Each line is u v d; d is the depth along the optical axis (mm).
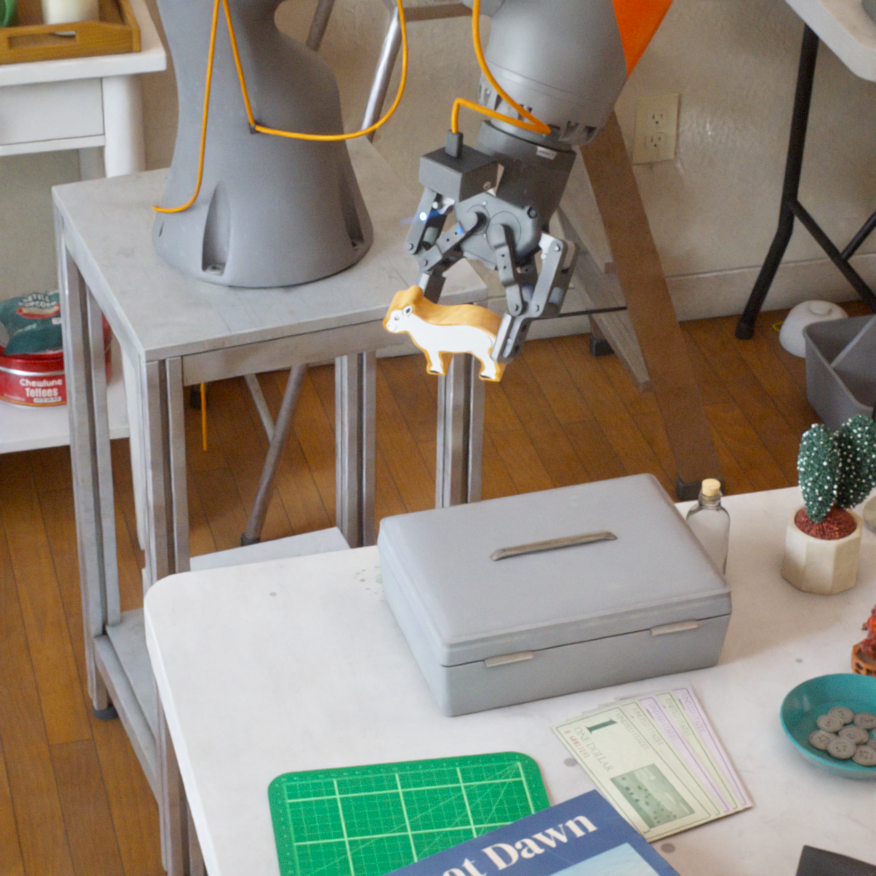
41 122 3154
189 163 2641
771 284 4095
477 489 2798
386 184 2855
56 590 3446
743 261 4071
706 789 1995
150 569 2716
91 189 2831
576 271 3821
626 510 2174
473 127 3812
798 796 1996
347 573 2237
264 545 3113
